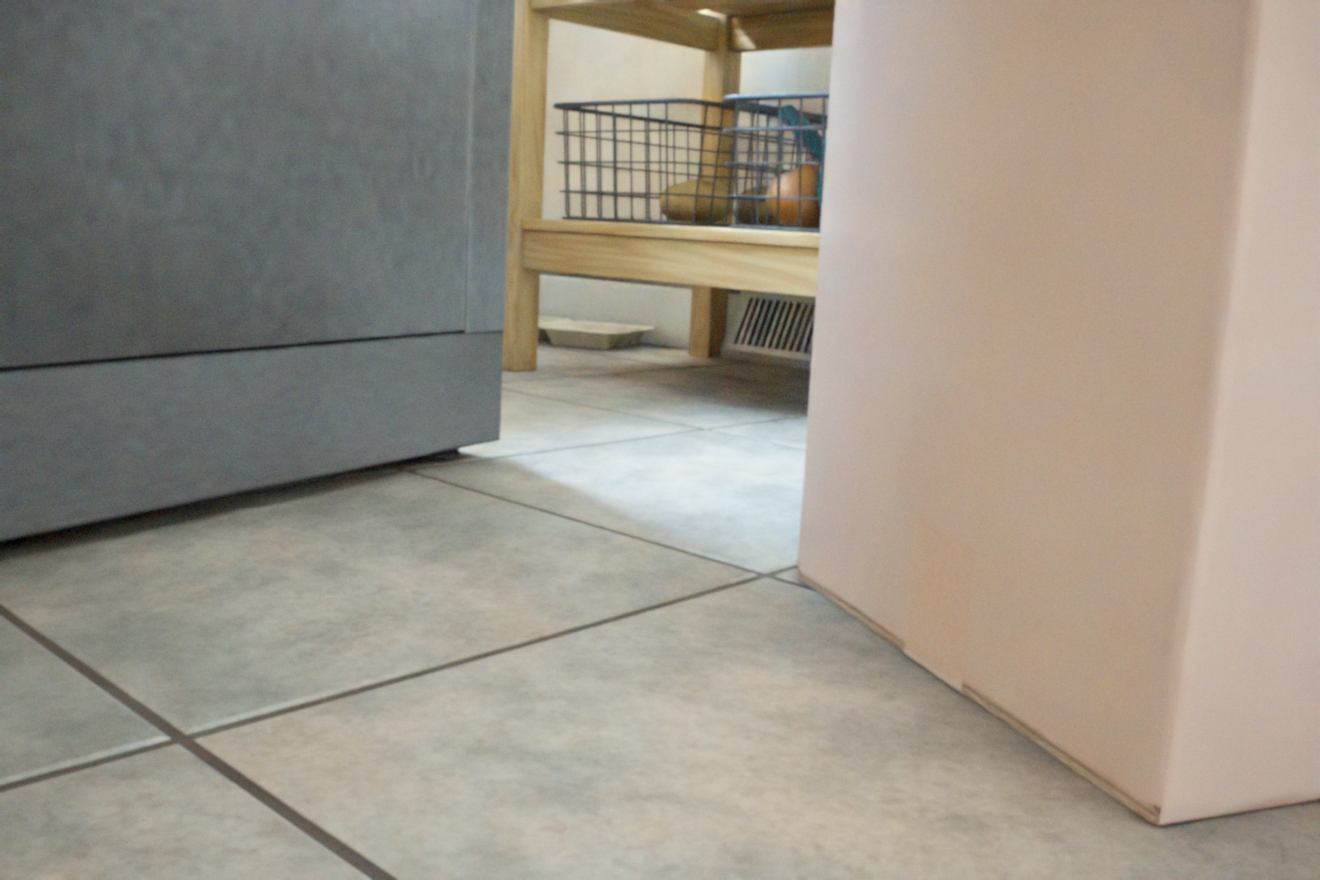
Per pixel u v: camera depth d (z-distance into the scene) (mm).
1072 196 448
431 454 958
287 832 378
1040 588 469
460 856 370
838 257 631
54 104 618
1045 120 463
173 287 697
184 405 717
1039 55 466
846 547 625
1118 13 422
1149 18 407
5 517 627
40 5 604
